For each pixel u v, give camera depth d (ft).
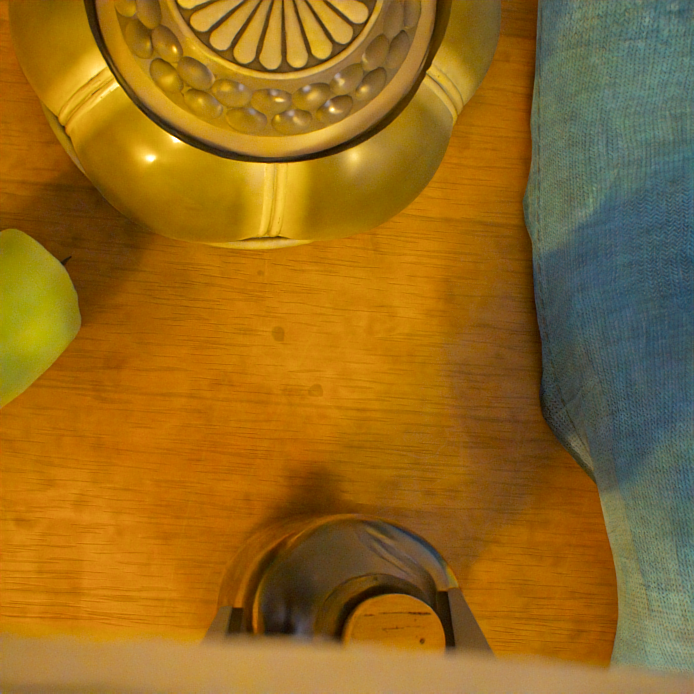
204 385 1.209
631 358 1.136
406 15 1.109
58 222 1.203
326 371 1.223
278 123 1.092
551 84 1.229
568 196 1.203
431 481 1.228
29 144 1.205
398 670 0.166
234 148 1.103
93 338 1.200
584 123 1.201
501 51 1.266
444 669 0.174
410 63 1.124
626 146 1.184
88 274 1.203
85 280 1.203
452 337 1.240
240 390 1.213
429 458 1.229
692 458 1.084
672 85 1.178
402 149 1.119
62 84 1.108
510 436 1.240
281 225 1.139
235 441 1.209
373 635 0.879
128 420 1.198
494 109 1.261
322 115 1.097
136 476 1.196
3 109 1.204
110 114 1.095
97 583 1.185
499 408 1.241
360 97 1.104
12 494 1.181
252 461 1.209
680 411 1.099
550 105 1.228
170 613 1.191
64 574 1.182
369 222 1.149
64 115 1.126
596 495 1.246
